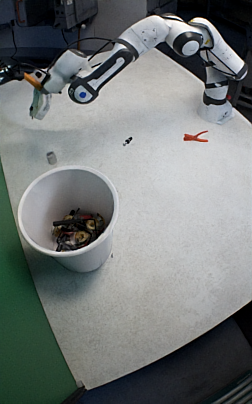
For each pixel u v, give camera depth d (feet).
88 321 2.378
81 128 3.865
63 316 2.404
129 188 3.228
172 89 4.426
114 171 3.380
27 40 8.373
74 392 1.725
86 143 3.679
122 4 6.131
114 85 4.521
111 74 2.437
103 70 2.384
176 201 3.109
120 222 2.976
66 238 2.660
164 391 4.020
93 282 2.602
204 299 2.456
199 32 2.334
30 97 4.452
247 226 2.889
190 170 3.364
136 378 4.209
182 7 17.016
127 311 2.429
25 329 1.635
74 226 2.754
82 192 2.623
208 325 2.302
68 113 4.091
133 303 2.472
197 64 10.384
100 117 3.995
